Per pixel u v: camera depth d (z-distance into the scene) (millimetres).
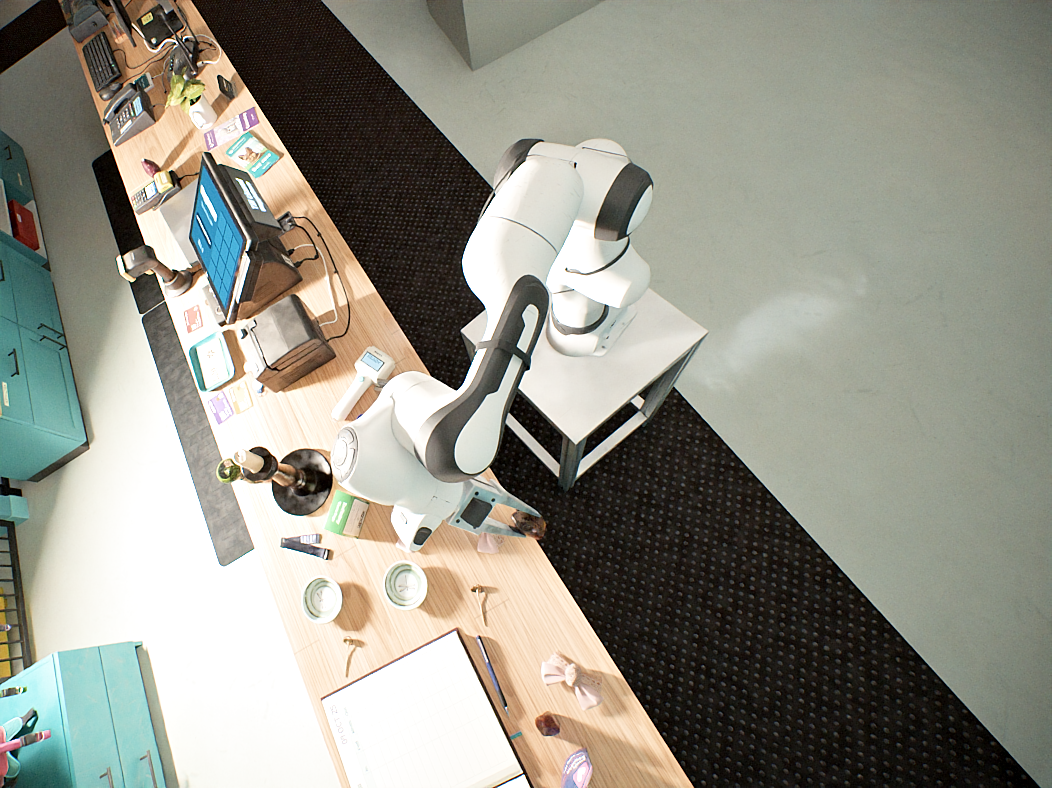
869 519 1639
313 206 1598
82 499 2622
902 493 1637
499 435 594
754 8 2462
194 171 1837
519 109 2676
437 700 1003
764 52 2360
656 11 2635
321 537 1206
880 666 1507
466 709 983
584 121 2525
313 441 1303
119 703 1941
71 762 1670
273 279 1432
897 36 2194
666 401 1946
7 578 2586
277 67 3427
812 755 1483
